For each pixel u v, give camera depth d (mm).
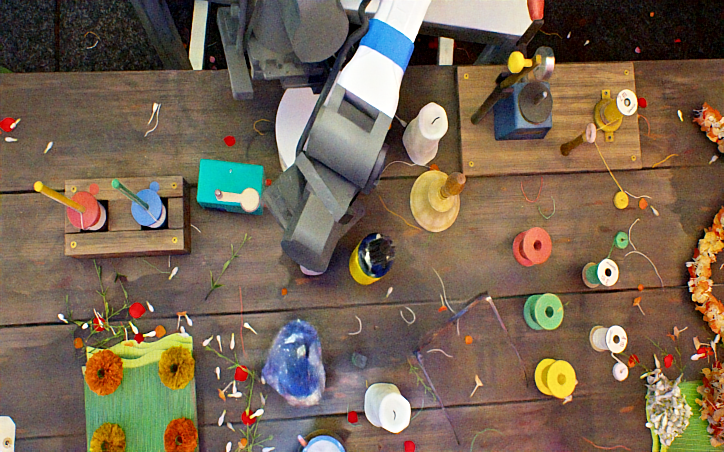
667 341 1037
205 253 979
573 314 1026
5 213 956
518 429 998
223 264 980
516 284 1022
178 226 917
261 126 1008
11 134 968
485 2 1048
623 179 1059
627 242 1039
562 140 1035
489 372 1003
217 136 999
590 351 1022
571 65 1050
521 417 1000
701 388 1025
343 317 989
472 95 1028
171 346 955
